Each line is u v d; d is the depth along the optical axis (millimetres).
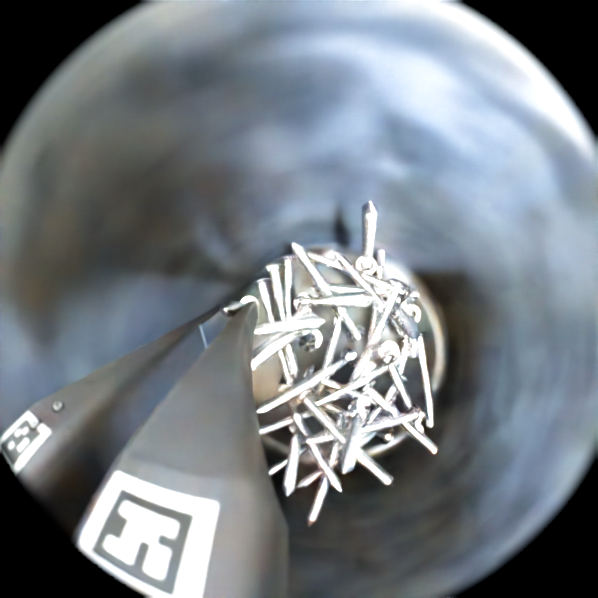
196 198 80
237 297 177
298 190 106
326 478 103
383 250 169
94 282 60
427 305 173
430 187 88
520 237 67
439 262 136
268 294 167
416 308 165
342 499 123
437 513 74
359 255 179
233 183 85
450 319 157
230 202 95
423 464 123
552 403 52
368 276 156
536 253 62
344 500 121
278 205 114
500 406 93
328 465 109
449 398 148
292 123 65
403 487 114
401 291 150
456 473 93
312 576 51
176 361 62
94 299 62
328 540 82
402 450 153
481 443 93
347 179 100
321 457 114
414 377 171
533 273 69
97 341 67
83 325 59
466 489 75
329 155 84
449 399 147
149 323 98
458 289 135
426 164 76
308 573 53
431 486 99
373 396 142
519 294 83
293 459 117
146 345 58
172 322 116
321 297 139
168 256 92
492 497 54
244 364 51
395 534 75
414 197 101
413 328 95
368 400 152
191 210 84
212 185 80
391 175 92
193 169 67
